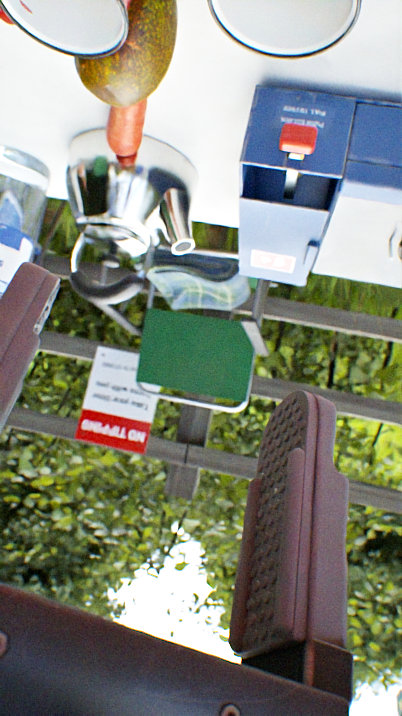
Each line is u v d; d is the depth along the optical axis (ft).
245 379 6.758
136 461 9.699
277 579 0.441
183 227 2.130
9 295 0.465
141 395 7.785
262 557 0.498
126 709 0.309
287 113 1.608
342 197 1.753
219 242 8.287
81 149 2.146
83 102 1.986
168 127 2.023
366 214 1.825
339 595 0.439
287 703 0.347
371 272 2.281
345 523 0.481
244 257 2.259
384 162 1.555
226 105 1.828
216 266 5.760
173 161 2.143
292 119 1.602
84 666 0.312
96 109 2.011
